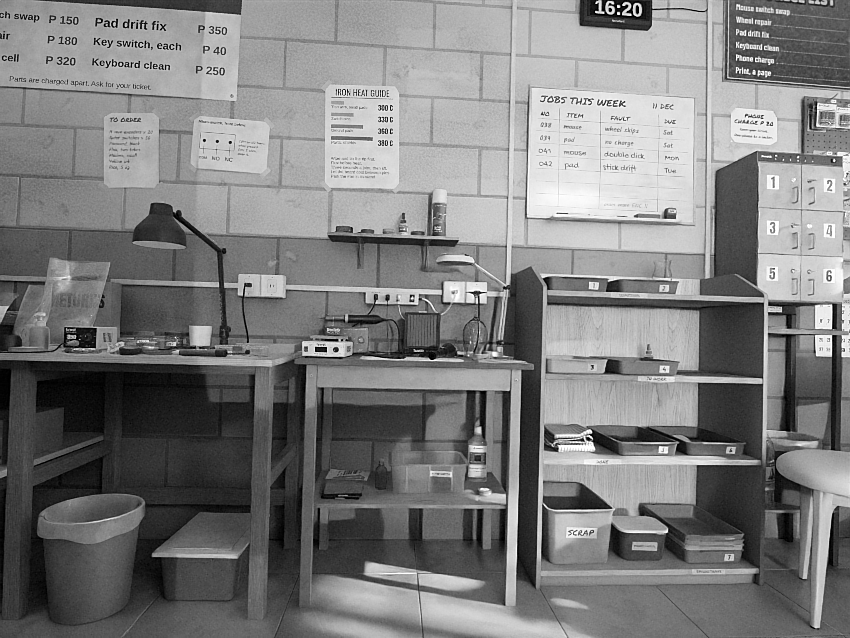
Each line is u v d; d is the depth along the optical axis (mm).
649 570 1698
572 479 2066
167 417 1977
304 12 2047
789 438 2081
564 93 2102
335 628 1418
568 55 2119
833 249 1904
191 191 2000
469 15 2093
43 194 1960
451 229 2068
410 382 1558
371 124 2052
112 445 1882
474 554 1922
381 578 1715
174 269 1991
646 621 1493
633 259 2119
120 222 1978
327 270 2030
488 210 2081
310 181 2034
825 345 2166
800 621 1508
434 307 2057
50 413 1641
